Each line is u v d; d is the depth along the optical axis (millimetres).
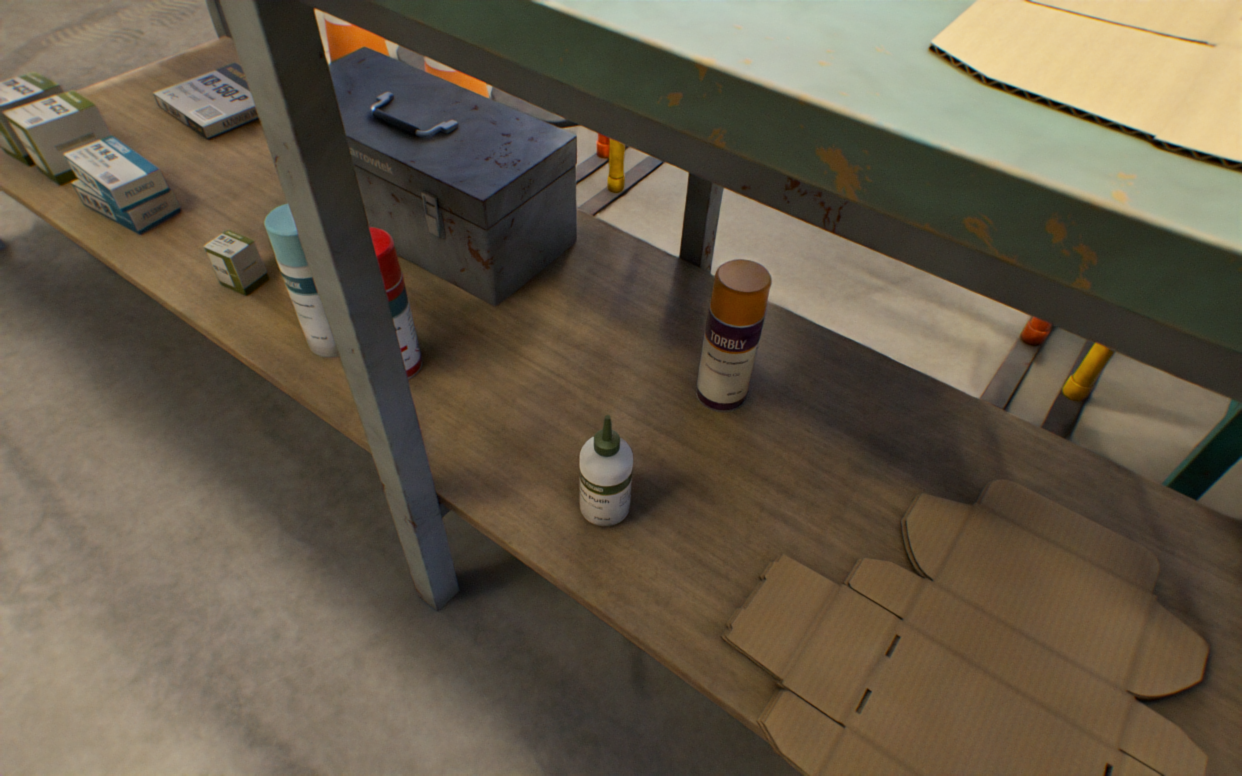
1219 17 302
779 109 272
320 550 1123
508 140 1107
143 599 1067
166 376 1333
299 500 1177
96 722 962
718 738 967
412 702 986
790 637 810
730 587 858
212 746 946
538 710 983
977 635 818
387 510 1169
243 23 500
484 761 942
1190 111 257
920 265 314
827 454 984
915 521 908
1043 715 766
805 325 1139
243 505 1169
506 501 924
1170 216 224
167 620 1049
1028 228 244
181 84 1479
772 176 332
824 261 1588
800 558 885
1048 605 843
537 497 928
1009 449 997
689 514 919
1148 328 276
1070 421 1312
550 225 1168
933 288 1540
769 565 871
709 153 344
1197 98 262
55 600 1064
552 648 1035
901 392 1057
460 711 980
